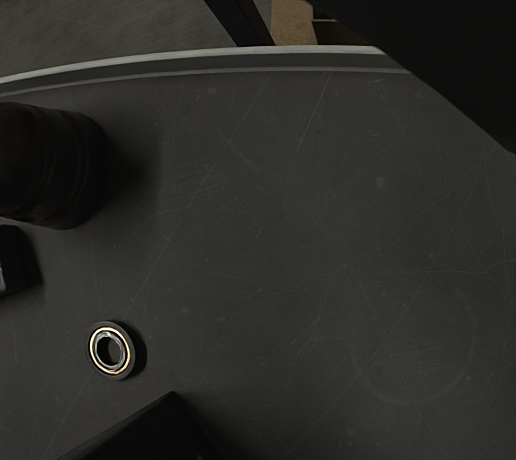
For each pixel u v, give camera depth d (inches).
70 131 8.95
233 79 9.59
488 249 8.54
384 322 8.95
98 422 10.21
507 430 8.34
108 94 10.18
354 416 9.03
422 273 8.81
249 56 8.87
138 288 9.98
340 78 9.15
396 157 8.93
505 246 8.47
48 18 50.19
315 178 9.24
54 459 10.53
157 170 9.91
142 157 9.98
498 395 8.42
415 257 8.84
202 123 9.71
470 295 8.61
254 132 9.49
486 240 8.55
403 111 8.90
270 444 9.37
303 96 9.30
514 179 8.43
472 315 8.59
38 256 10.54
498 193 8.51
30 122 7.81
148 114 9.97
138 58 9.17
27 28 50.89
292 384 9.30
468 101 1.98
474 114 2.03
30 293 10.60
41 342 10.53
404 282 8.88
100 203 10.18
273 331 9.38
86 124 9.70
